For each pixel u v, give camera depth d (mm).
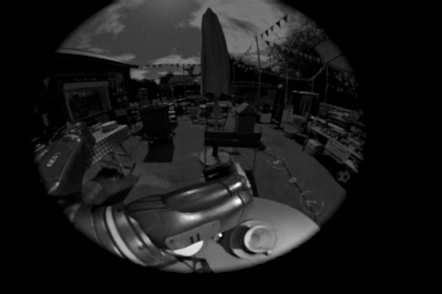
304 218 121
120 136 1046
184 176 1184
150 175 1179
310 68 4725
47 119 700
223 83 914
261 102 4810
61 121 1190
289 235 92
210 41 738
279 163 1206
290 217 151
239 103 7937
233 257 79
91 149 141
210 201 54
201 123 3213
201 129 2723
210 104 2273
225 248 113
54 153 51
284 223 140
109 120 2468
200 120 3538
